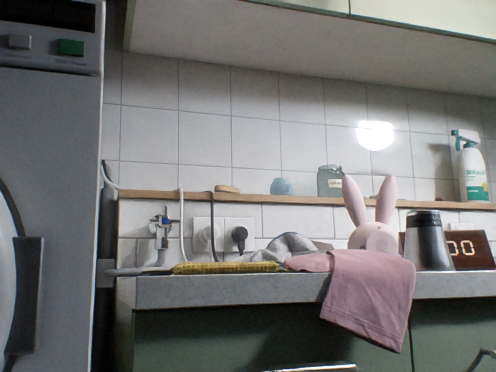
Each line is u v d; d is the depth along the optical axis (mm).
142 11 1086
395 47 1281
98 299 1089
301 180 1362
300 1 1078
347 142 1437
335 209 1231
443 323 703
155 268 789
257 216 1158
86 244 551
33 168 549
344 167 1417
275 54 1298
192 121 1290
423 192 1491
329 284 623
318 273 627
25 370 508
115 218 1176
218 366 587
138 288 551
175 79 1298
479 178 1446
